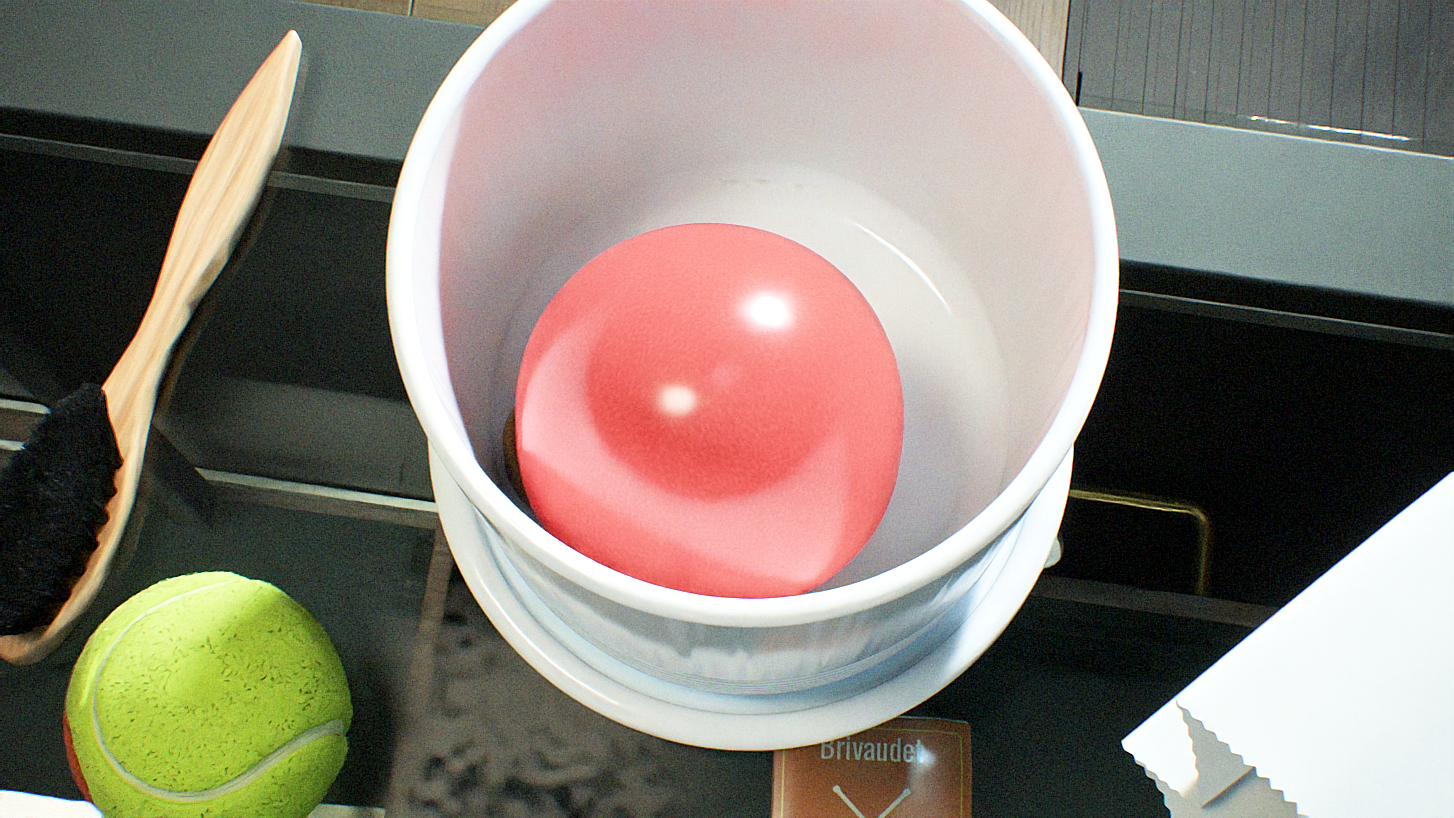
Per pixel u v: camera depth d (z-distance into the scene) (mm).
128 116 638
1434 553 568
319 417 960
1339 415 745
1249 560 955
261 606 539
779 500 470
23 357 816
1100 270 470
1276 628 560
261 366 893
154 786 521
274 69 619
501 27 485
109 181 704
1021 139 505
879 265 603
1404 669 550
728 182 607
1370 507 847
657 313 473
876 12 509
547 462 483
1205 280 626
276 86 617
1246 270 623
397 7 1671
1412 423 741
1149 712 827
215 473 1088
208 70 641
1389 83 1641
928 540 584
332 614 1078
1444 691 548
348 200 688
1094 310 468
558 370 480
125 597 1081
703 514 469
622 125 562
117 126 639
